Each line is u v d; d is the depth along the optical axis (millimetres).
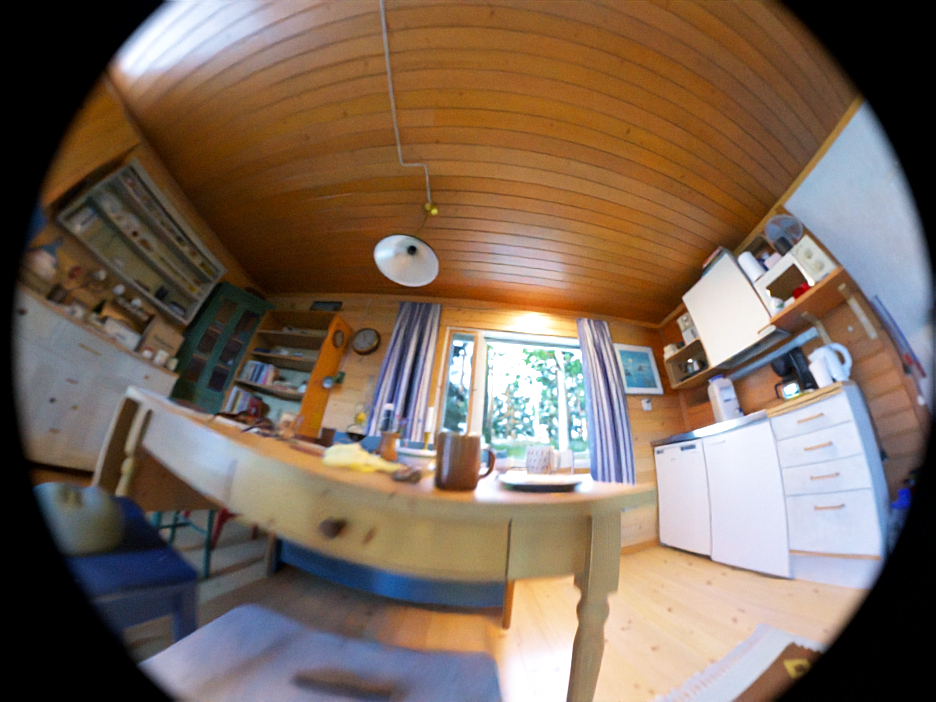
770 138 386
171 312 865
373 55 483
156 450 213
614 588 199
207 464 239
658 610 454
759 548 405
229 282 1373
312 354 1727
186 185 731
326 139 811
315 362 1408
